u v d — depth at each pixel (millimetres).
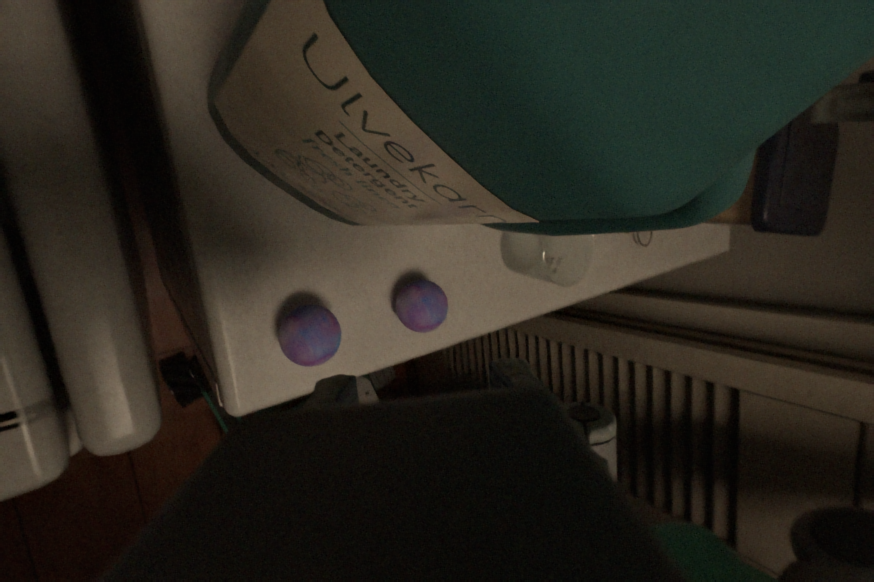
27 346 191
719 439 656
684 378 689
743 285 703
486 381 1136
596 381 830
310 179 199
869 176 567
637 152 90
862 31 67
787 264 651
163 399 1025
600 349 796
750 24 66
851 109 287
